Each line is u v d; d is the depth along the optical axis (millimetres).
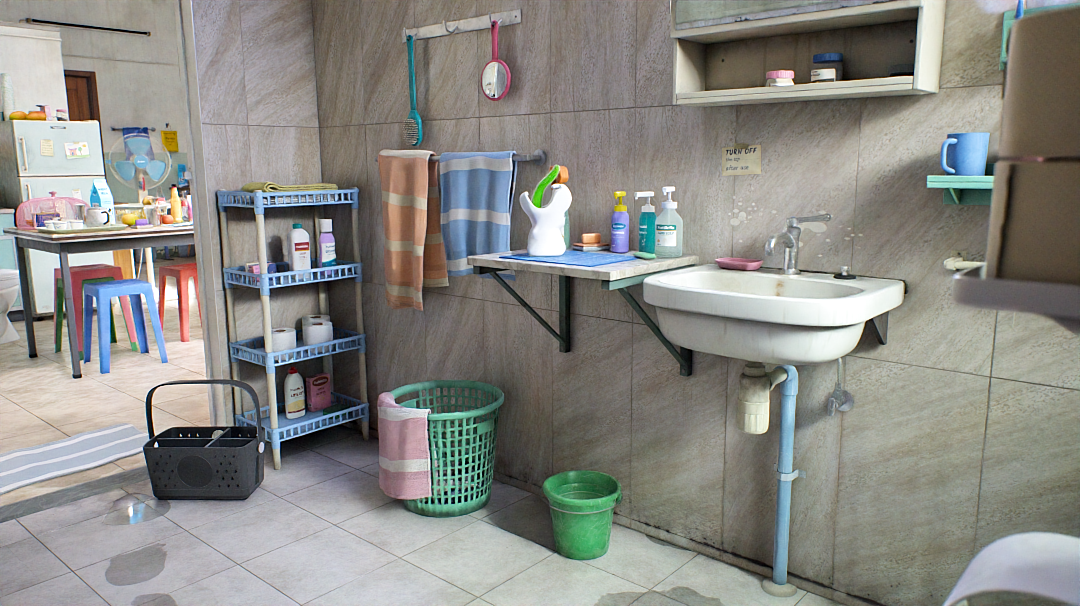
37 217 4225
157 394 3770
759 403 1741
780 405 1976
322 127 3105
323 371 3241
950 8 1606
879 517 1849
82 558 2198
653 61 2080
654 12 2058
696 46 1930
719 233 2022
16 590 2035
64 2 8249
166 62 9095
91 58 8500
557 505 2140
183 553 2221
